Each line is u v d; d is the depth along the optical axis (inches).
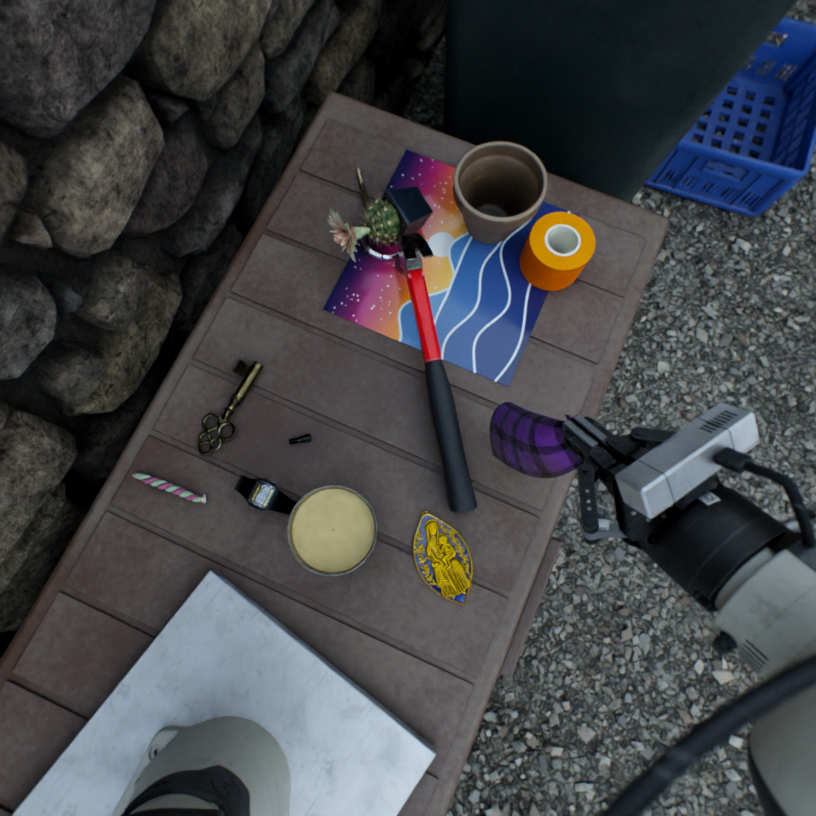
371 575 25.62
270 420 27.35
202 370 27.96
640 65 31.05
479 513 26.28
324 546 21.02
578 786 42.42
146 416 27.56
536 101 36.18
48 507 30.78
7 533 27.63
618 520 15.69
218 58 27.09
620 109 34.27
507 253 29.44
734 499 14.04
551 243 28.71
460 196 25.85
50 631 25.07
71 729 24.14
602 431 17.84
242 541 25.99
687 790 42.63
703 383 50.18
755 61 55.22
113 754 23.26
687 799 42.50
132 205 25.96
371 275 29.14
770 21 26.94
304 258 29.41
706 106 32.56
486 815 41.96
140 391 34.11
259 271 29.24
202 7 24.86
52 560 33.13
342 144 31.07
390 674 24.62
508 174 27.88
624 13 28.74
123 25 21.32
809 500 47.75
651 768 5.13
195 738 22.13
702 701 43.79
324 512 21.32
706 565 13.45
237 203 34.48
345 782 22.99
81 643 24.94
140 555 25.84
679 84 31.25
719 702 43.77
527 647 44.97
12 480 26.59
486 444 27.06
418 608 25.28
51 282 24.82
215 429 27.25
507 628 25.18
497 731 43.58
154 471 26.76
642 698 44.17
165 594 25.43
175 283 33.38
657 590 45.87
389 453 26.96
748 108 56.89
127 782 23.02
